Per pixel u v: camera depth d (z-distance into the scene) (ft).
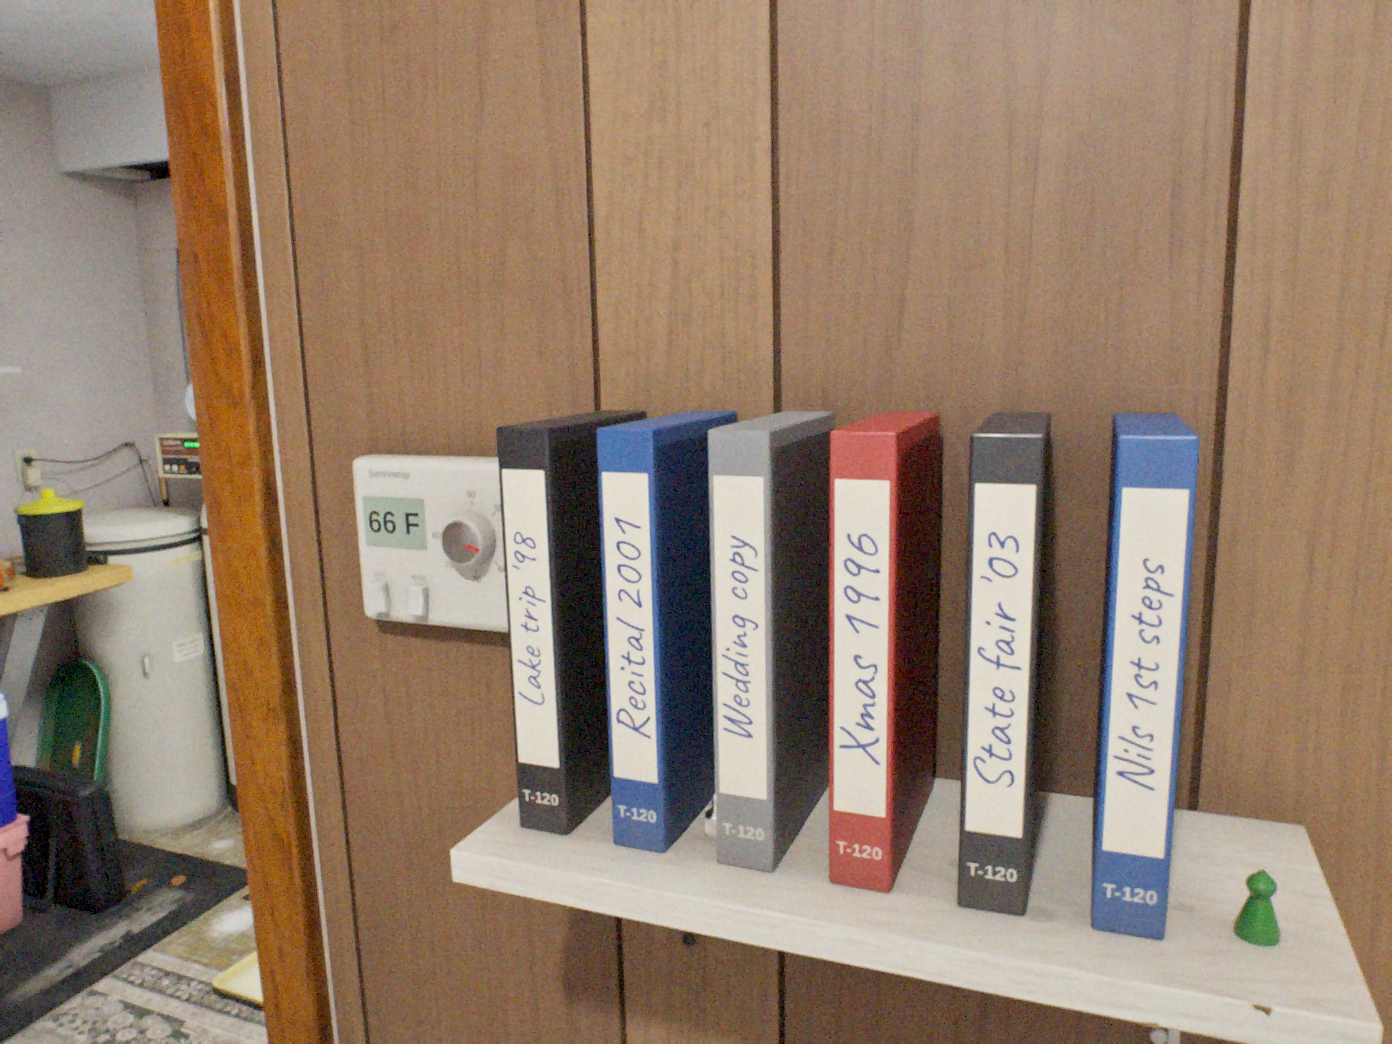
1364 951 1.489
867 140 1.555
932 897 1.331
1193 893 1.321
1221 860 1.401
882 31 1.519
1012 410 1.545
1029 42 1.447
